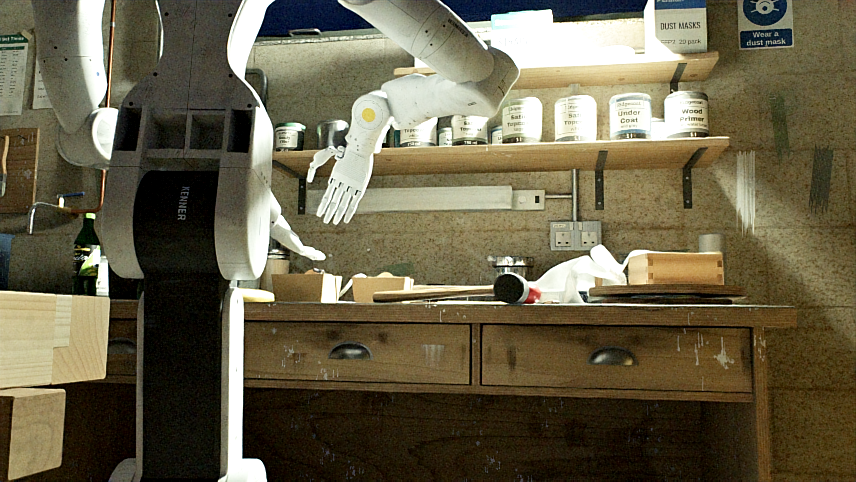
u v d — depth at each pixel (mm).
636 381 1507
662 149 1936
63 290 2494
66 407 1949
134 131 1085
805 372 2040
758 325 1424
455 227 2268
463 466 2127
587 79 2176
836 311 2043
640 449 2043
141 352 1033
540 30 2106
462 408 2146
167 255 998
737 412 1599
